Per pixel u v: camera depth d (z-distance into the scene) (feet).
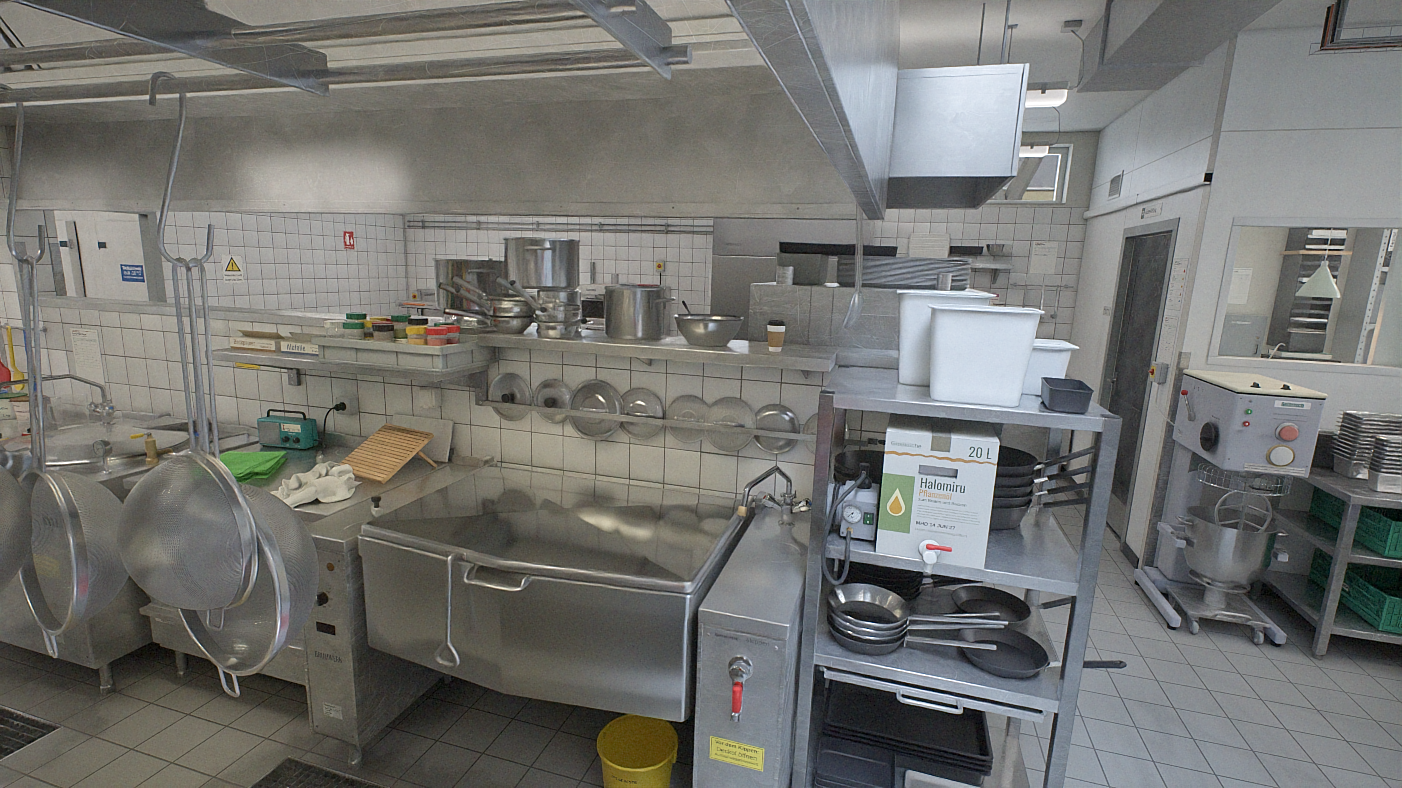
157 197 10.719
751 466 8.382
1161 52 9.647
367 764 7.715
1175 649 10.708
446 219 26.341
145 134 10.559
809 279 9.252
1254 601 12.423
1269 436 10.225
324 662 7.182
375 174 9.416
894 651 6.324
